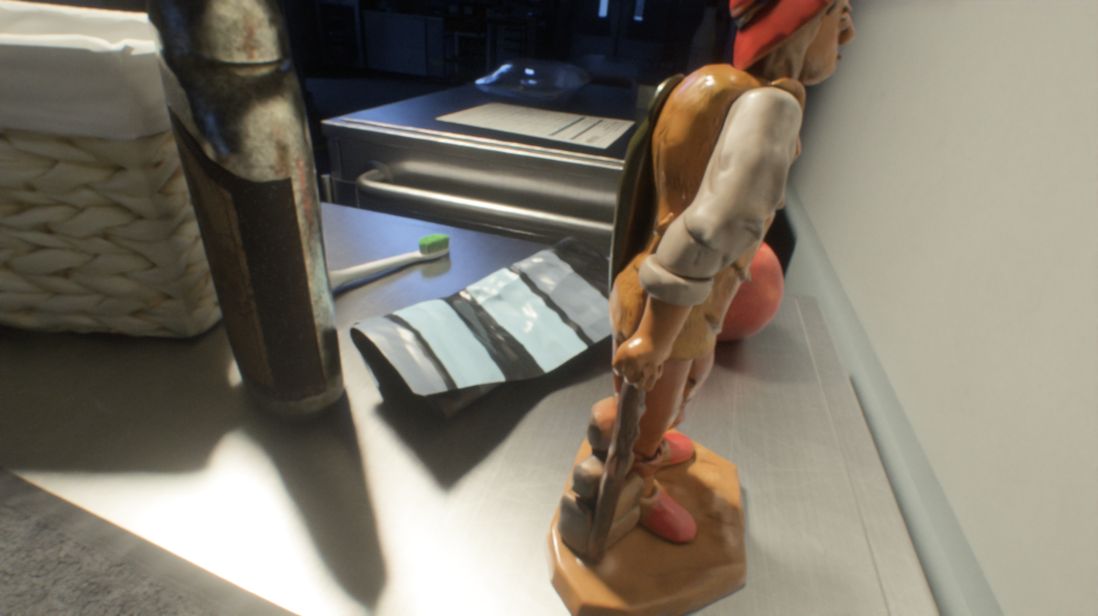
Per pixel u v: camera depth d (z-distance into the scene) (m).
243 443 0.214
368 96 6.501
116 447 0.207
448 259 0.381
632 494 0.170
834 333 0.450
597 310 0.293
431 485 0.204
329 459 0.211
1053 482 0.218
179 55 0.164
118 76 0.197
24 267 0.239
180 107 0.165
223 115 0.158
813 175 0.720
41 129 0.203
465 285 0.349
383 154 0.757
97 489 0.190
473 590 0.169
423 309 0.251
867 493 0.224
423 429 0.230
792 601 0.175
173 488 0.193
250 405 0.234
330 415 0.233
